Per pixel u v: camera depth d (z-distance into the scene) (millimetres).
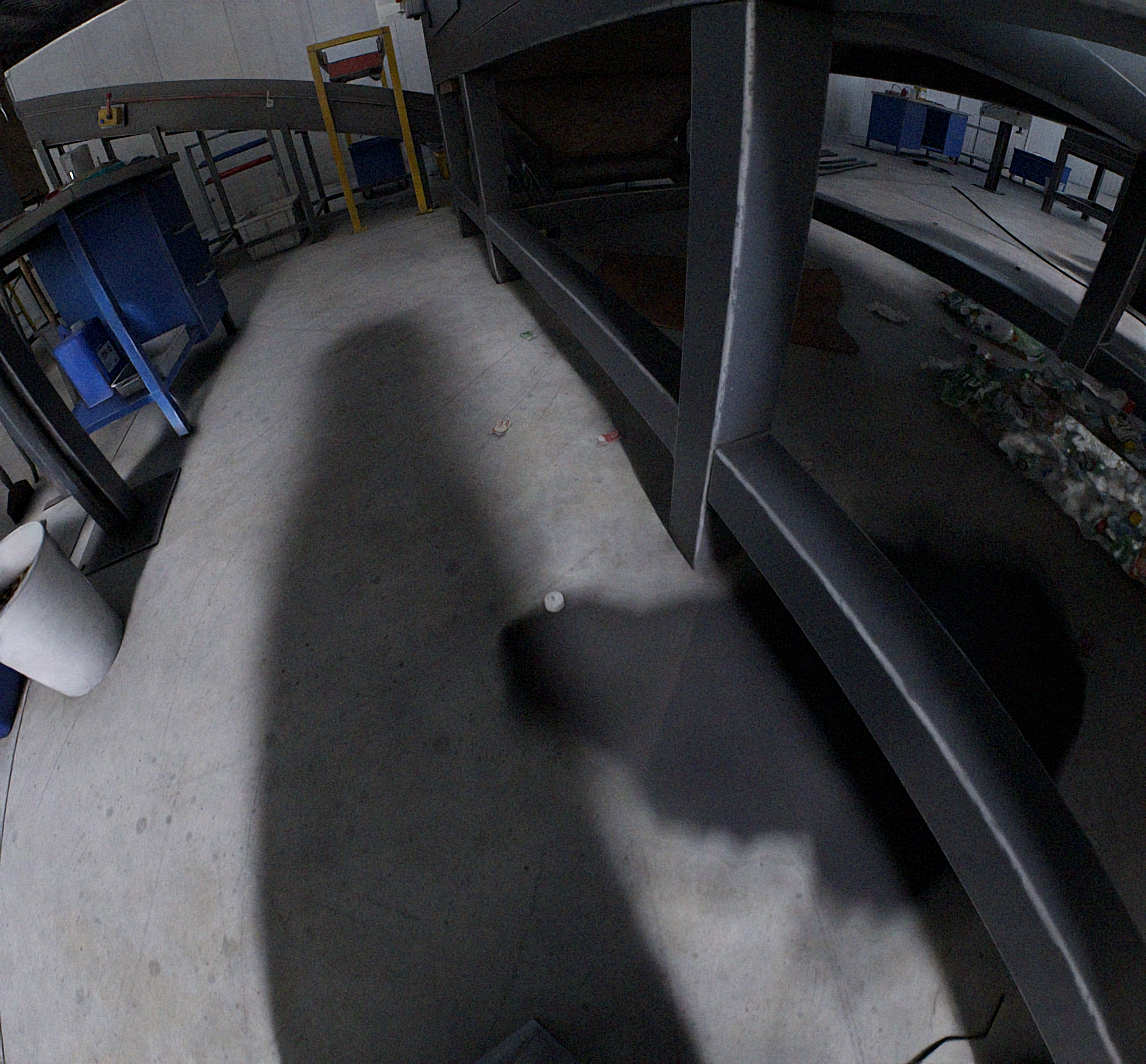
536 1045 392
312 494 1070
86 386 1155
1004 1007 360
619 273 1749
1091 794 511
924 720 393
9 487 1138
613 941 509
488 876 569
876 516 913
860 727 656
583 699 727
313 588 894
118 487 1010
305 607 866
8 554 670
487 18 789
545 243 1259
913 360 1295
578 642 789
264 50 3480
